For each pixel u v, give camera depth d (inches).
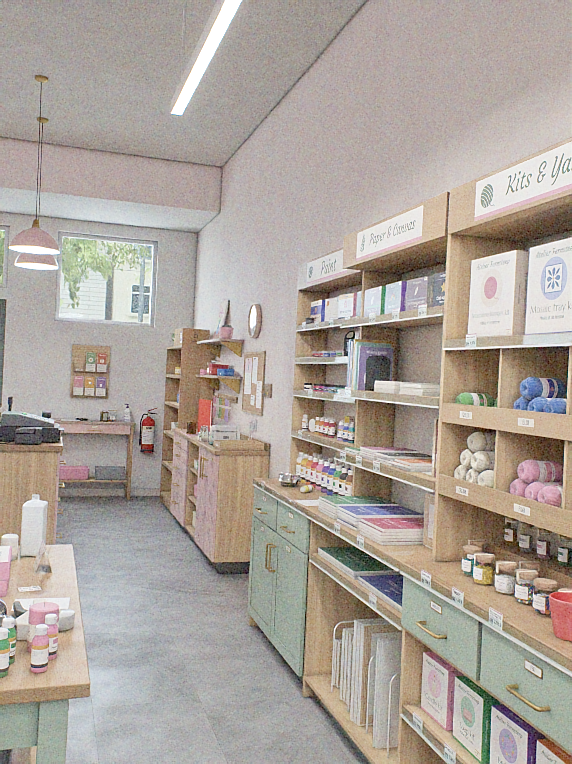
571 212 87.05
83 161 288.97
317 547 138.87
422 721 96.19
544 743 77.29
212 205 303.86
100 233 338.61
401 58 148.38
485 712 87.22
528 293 90.35
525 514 84.07
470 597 86.65
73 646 72.29
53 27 187.87
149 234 344.97
